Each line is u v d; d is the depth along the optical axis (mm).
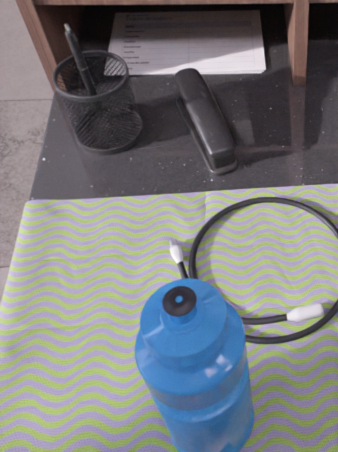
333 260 672
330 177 748
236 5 952
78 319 608
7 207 1628
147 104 803
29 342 589
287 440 551
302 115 812
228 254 667
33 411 551
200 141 759
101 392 565
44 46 745
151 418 554
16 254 647
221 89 831
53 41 761
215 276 649
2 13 2125
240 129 787
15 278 628
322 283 653
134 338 600
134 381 574
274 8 955
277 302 635
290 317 614
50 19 755
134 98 808
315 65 877
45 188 706
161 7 934
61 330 600
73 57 709
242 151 764
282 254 672
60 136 757
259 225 694
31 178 1693
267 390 577
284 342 604
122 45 867
